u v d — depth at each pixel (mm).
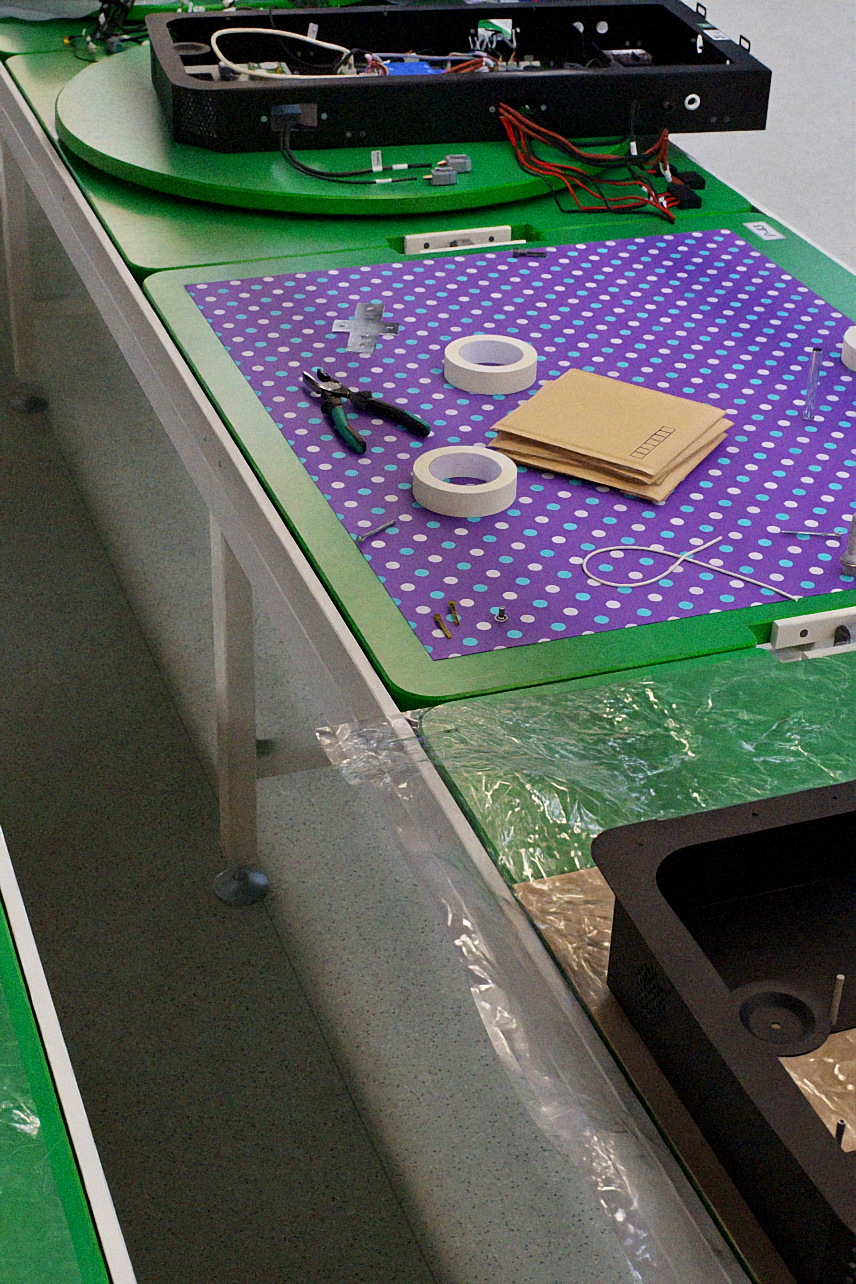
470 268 2734
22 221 3926
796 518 2144
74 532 3710
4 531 3706
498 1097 2505
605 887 1597
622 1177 1430
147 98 3222
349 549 2059
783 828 1562
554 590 1999
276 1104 2483
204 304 2599
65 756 3102
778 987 1352
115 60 3405
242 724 2656
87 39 3612
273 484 2176
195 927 2766
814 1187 1213
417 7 3374
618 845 1481
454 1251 2292
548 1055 1538
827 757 1766
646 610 1971
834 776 1742
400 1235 2310
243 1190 2361
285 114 3162
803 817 1517
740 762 1756
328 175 2912
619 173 3098
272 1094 2498
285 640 2134
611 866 1459
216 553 2539
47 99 3344
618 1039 1448
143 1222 2314
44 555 3634
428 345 2506
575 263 2762
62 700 3234
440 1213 2340
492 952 1629
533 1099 2504
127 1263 1271
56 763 3086
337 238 2820
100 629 3423
